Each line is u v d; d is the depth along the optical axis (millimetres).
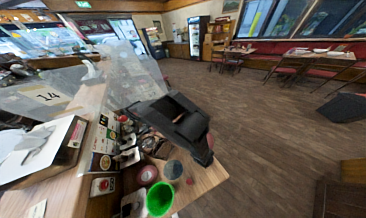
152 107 147
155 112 135
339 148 1109
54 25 3591
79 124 375
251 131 1378
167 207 272
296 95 1916
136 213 278
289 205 807
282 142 1219
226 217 786
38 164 236
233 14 2844
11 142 665
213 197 884
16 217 208
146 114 129
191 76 3117
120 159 377
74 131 339
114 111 645
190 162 421
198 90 2393
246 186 923
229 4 2749
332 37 2083
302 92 1974
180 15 3897
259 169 1019
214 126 1502
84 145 335
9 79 1584
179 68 3853
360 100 1133
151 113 132
